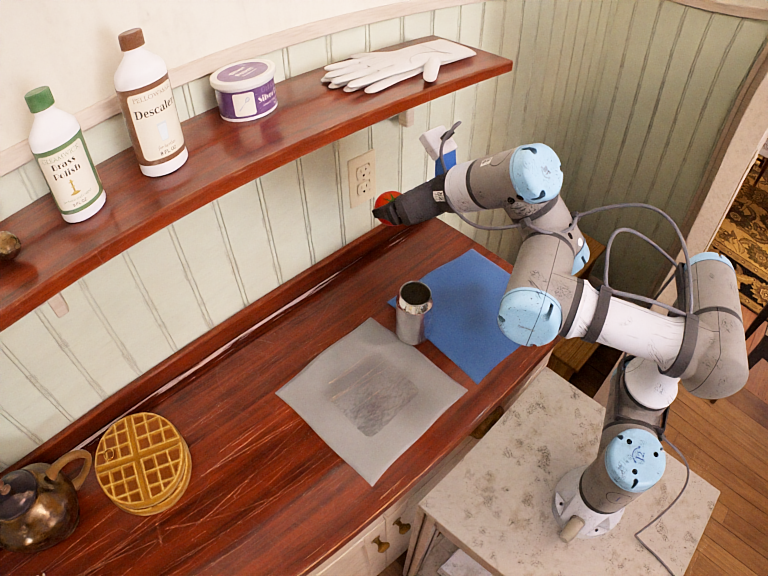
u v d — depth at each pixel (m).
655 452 0.530
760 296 2.120
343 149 0.837
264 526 0.639
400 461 0.715
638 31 1.259
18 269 0.388
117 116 0.508
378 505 0.665
